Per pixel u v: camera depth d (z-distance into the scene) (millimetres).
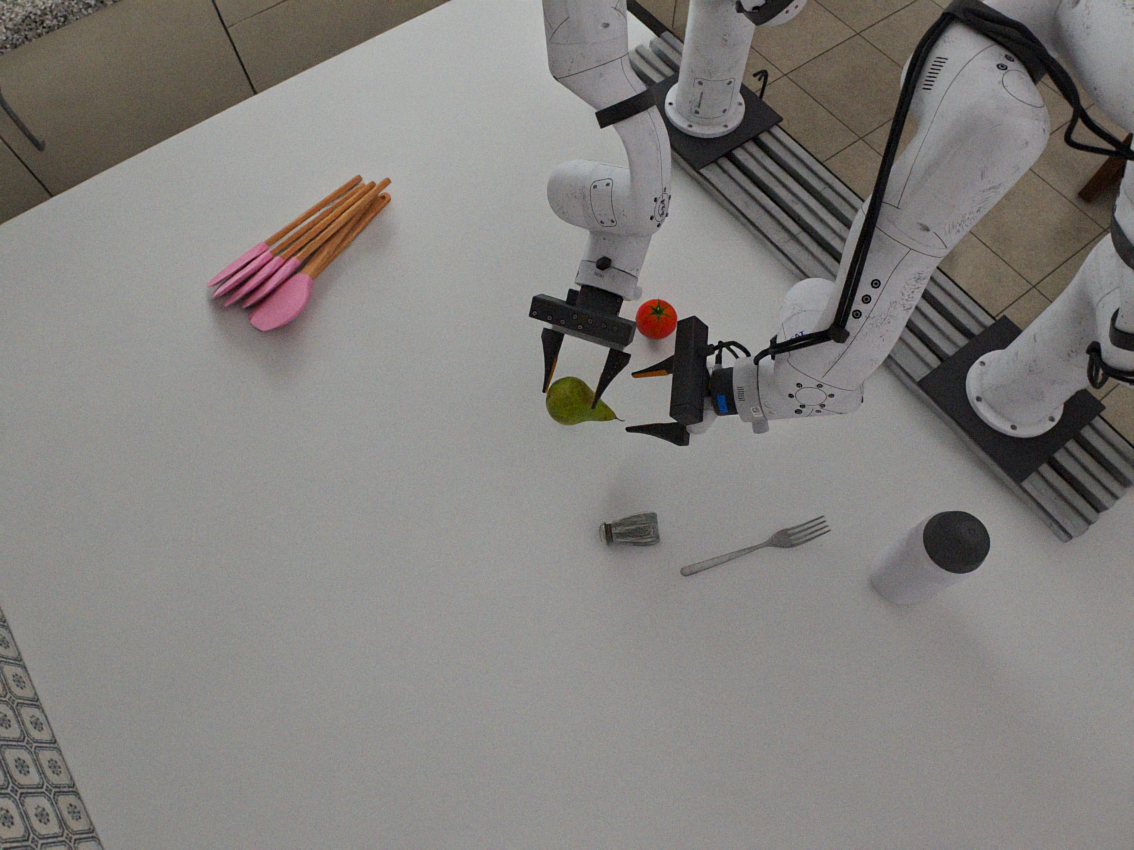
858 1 2526
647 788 851
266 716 883
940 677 898
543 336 965
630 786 852
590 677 901
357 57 1326
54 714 883
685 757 864
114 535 973
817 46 2435
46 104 1337
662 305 1061
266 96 1289
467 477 1004
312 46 1581
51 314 1111
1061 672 899
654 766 861
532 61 1320
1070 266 2081
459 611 933
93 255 1155
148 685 897
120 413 1044
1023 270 2075
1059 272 2073
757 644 916
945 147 573
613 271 918
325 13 1542
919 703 886
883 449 1019
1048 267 2079
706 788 851
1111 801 840
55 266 1147
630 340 890
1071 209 2163
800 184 1184
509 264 1143
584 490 997
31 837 730
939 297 1070
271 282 1082
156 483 1002
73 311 1113
